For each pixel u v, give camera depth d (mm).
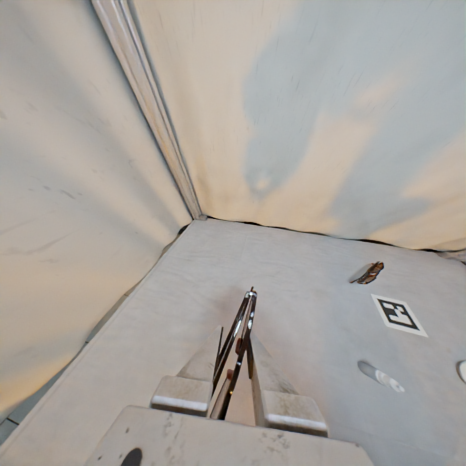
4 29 106
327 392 205
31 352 175
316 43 153
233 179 345
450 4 121
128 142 226
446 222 343
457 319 293
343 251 437
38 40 124
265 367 78
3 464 154
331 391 206
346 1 128
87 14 140
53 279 175
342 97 182
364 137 218
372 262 406
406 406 198
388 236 450
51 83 134
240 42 157
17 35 112
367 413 192
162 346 239
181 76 195
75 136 158
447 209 313
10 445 163
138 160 254
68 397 192
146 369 216
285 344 248
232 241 452
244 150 276
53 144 146
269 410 54
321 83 175
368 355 241
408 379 220
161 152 291
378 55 150
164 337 249
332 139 231
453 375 225
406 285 351
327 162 269
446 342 260
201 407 53
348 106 190
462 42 133
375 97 180
